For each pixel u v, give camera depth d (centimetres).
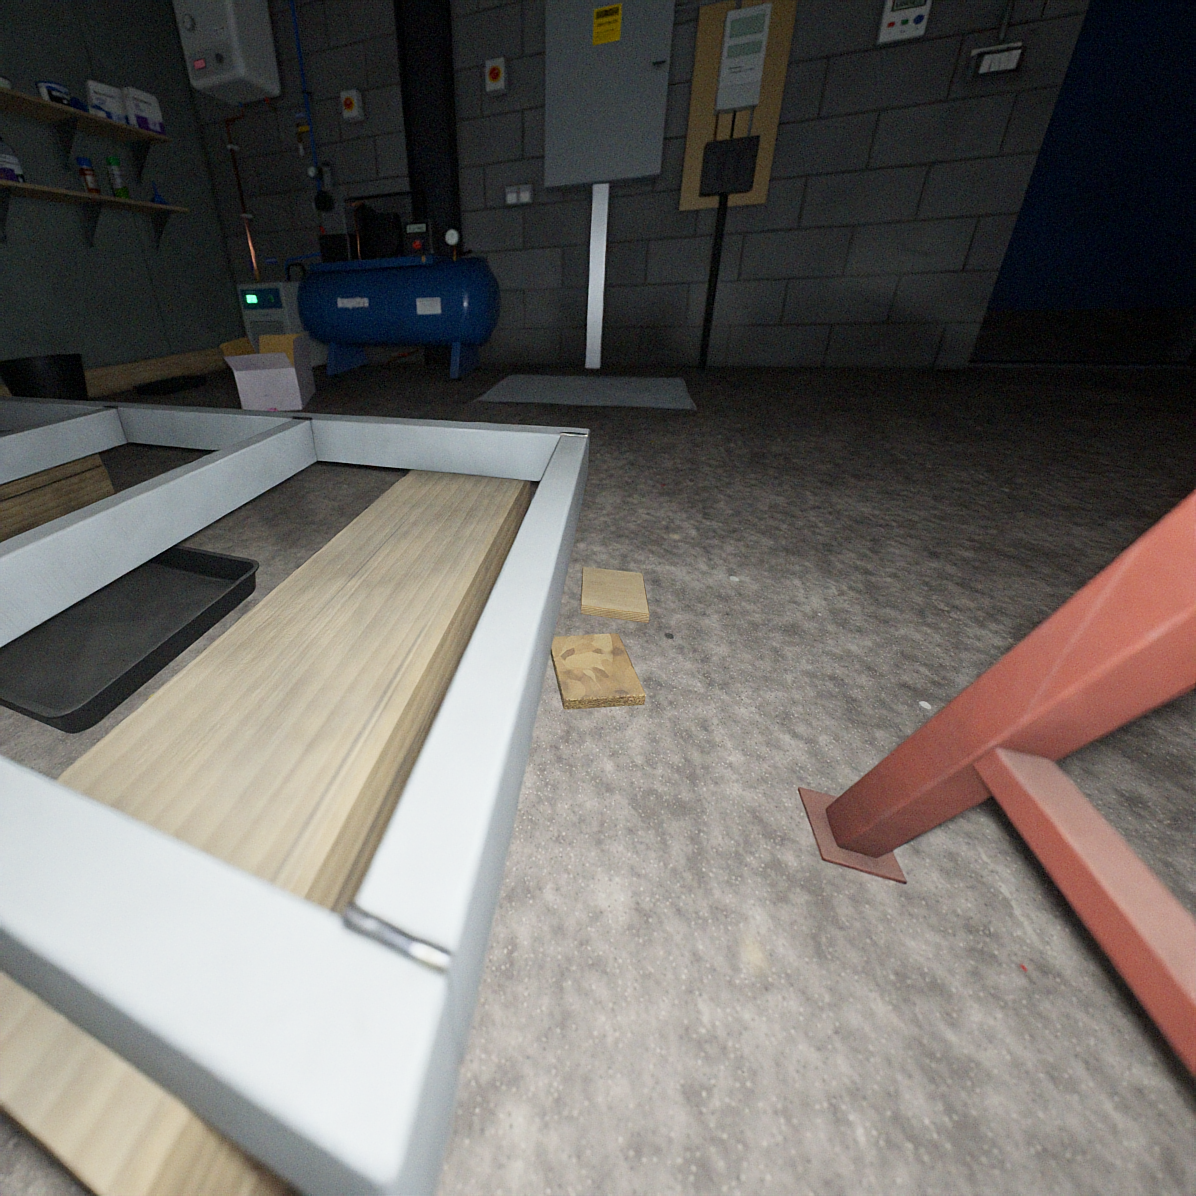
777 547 82.0
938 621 63.3
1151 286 190.6
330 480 120.5
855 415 152.5
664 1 187.6
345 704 32.7
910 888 36.4
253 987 14.2
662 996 31.6
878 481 105.2
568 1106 27.5
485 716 22.7
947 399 165.2
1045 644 21.9
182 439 89.7
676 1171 25.4
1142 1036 29.0
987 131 180.3
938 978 31.8
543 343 266.6
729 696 53.6
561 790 44.6
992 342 213.1
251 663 36.7
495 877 20.7
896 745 47.3
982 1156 25.4
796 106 195.9
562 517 41.5
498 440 67.1
